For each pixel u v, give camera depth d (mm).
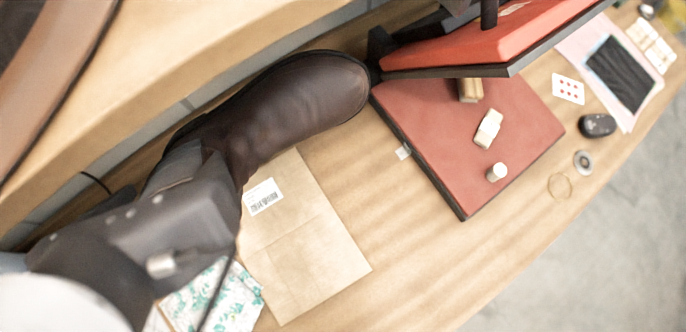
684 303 1349
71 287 100
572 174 661
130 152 589
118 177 593
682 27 1723
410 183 656
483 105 663
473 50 341
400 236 625
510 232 625
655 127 1684
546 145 637
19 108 120
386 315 581
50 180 131
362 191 652
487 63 335
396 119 652
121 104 130
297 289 591
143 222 139
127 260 132
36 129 118
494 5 343
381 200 646
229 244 141
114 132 140
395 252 616
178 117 607
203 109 618
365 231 628
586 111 710
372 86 688
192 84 152
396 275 603
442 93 670
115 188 614
